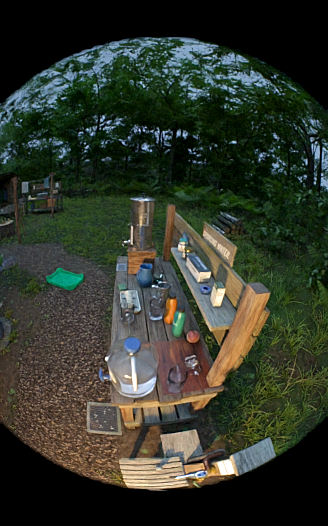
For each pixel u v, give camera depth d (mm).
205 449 920
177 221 1834
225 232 5783
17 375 1260
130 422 972
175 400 770
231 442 949
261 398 1361
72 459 618
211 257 1085
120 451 873
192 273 1076
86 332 2076
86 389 1406
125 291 1531
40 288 2684
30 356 1551
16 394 1043
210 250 1099
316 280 3273
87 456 727
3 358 1358
